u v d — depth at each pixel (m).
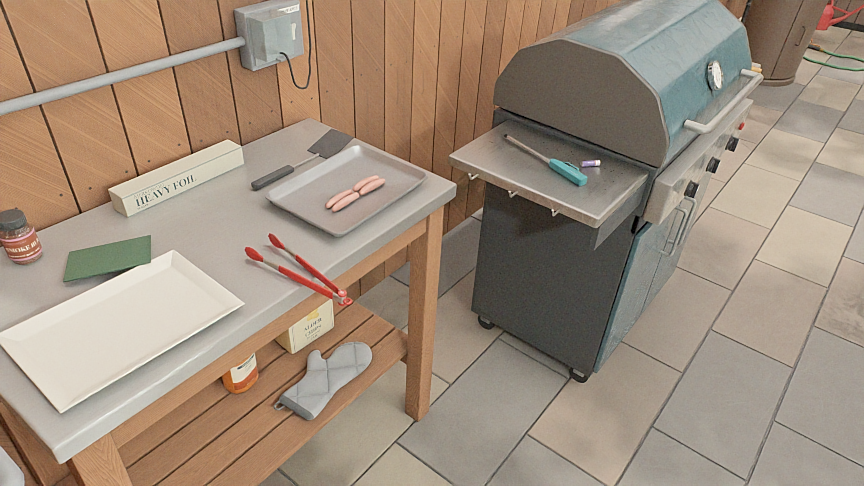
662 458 1.969
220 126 1.564
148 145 1.428
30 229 1.178
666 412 2.113
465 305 2.483
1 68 1.137
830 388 2.241
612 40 1.606
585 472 1.920
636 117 1.562
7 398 0.955
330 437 1.965
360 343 1.849
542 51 1.641
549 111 1.712
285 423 1.645
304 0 1.611
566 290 1.980
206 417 1.649
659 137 1.549
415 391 1.943
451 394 2.124
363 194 1.453
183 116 1.477
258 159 1.558
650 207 1.656
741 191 3.301
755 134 3.853
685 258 2.808
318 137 1.667
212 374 1.135
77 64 1.235
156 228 1.309
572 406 2.111
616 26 1.694
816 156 3.663
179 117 1.461
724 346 2.378
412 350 1.844
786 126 3.963
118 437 1.018
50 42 1.181
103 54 1.268
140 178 1.364
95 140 1.326
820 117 4.094
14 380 0.981
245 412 1.668
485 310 2.276
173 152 1.487
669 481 1.906
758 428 2.083
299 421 1.652
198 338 1.068
